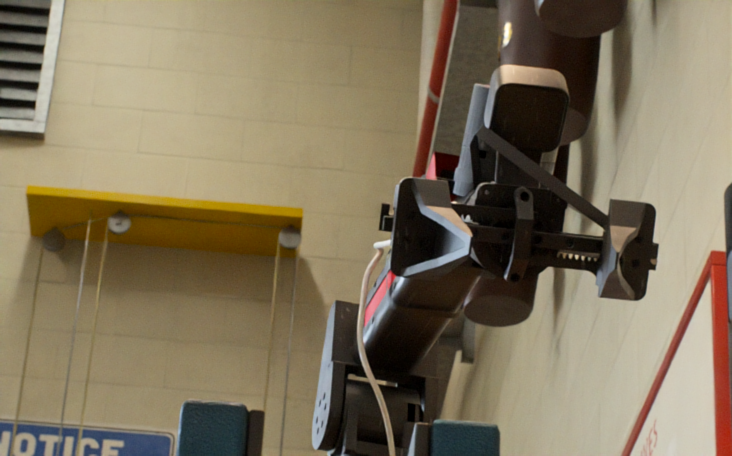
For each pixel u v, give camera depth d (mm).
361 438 1651
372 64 8846
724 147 3243
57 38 8724
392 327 1614
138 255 8317
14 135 8525
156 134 8595
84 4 8878
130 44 8798
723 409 3008
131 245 8336
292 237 8114
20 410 7955
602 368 4243
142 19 8864
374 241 8432
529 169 1337
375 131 8687
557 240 1328
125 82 8705
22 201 8394
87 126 8588
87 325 8151
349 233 8441
